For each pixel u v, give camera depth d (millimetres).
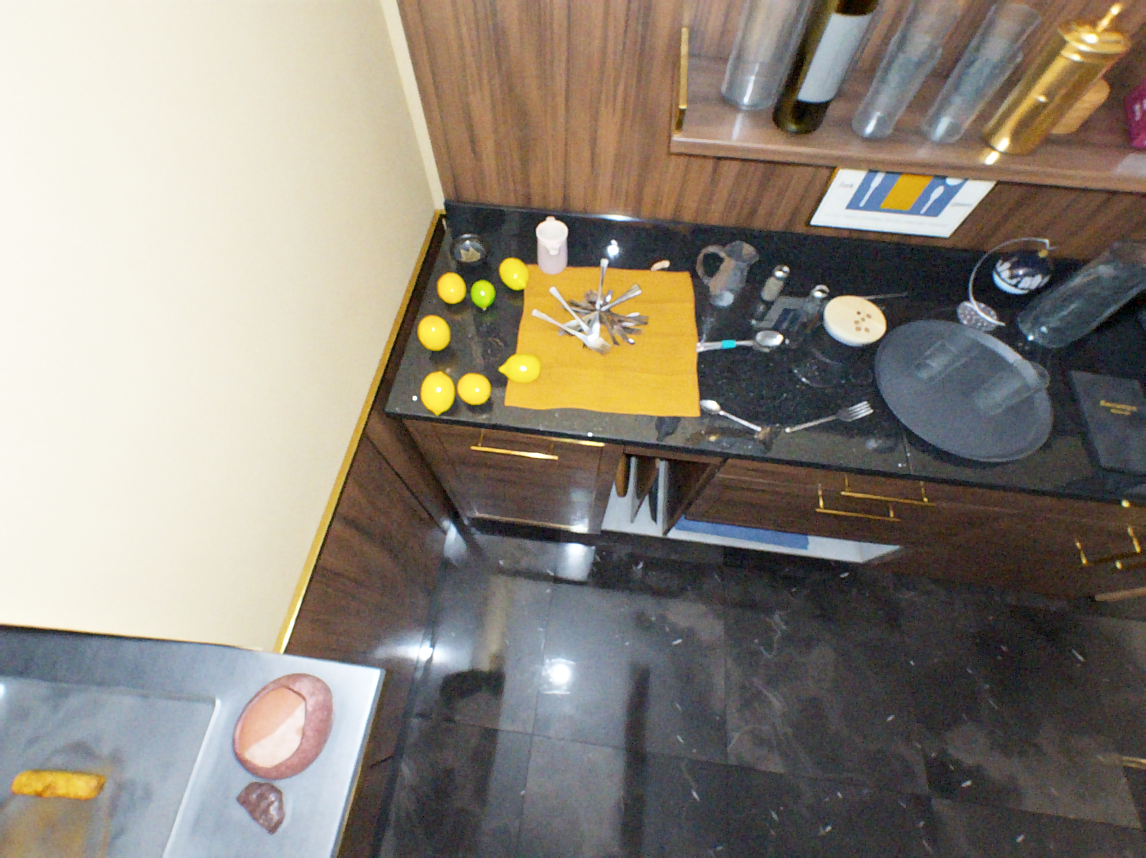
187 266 534
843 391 1024
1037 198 985
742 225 1131
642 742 1496
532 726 1513
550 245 1092
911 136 741
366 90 855
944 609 1678
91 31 413
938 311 1126
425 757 1475
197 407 571
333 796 641
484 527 1802
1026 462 951
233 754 661
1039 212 1010
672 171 1036
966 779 1457
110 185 443
